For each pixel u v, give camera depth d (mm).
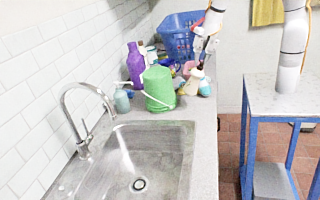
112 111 750
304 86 1088
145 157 1106
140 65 1307
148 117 1107
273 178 1450
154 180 981
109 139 1025
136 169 1050
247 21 1936
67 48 923
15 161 685
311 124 2063
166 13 2032
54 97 848
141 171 1035
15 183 686
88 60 1069
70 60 940
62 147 887
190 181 748
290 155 1530
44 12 818
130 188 963
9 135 666
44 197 789
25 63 724
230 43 2068
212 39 914
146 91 1095
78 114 986
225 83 2308
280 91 1062
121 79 1422
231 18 1947
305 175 1713
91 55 1097
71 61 946
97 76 1143
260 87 1140
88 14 1078
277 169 1503
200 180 748
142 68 1334
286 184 1402
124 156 1136
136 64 1278
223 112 2501
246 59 2123
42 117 788
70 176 850
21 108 706
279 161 1854
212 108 1090
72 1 976
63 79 896
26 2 746
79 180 827
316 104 958
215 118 1019
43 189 790
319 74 2070
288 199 1320
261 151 1971
